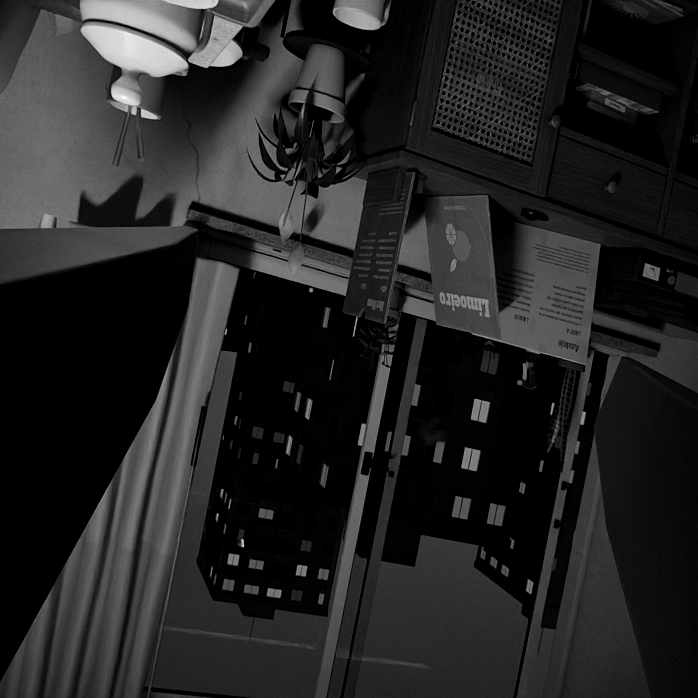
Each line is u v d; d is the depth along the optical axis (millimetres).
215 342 2177
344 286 2530
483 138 2050
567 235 2388
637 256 2241
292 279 2476
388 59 2204
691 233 2284
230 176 2284
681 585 90
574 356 2274
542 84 2164
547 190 2129
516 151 2080
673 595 91
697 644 86
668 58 2330
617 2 2273
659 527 95
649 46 2420
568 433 2795
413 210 2466
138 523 2125
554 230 2365
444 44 1988
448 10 1985
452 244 2295
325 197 2376
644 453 100
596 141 2168
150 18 576
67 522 84
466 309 2287
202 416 2137
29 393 67
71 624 2101
